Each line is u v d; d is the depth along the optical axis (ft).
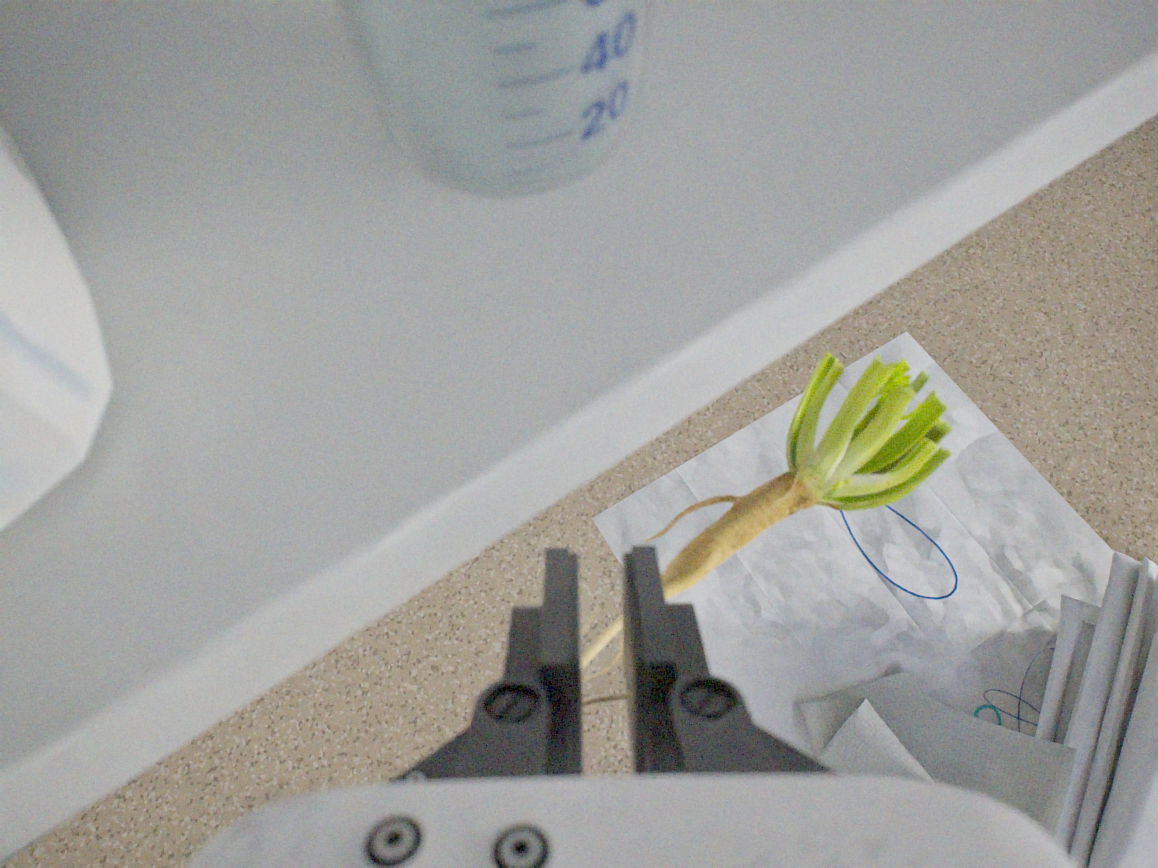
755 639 1.727
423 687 1.704
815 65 0.470
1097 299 2.067
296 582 0.347
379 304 0.408
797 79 0.466
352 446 0.374
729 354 0.430
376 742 1.660
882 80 0.464
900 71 0.466
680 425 1.948
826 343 2.034
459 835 0.280
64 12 0.505
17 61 0.488
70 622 0.343
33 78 0.482
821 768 0.387
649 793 0.295
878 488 0.775
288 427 0.379
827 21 0.485
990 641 1.713
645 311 0.402
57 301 0.329
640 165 0.442
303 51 0.486
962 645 1.711
